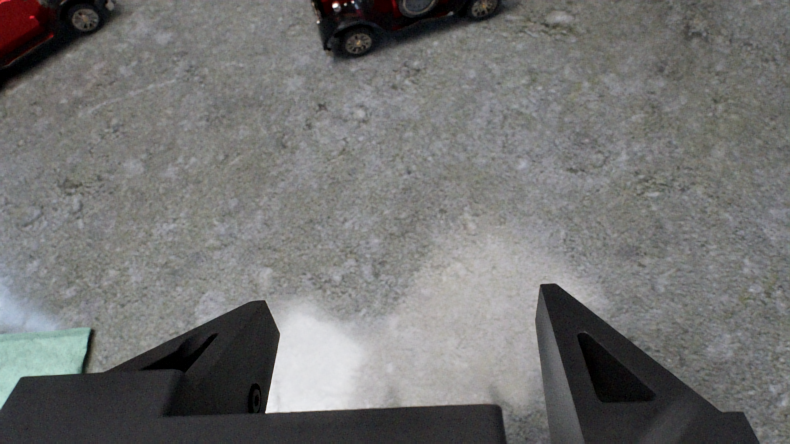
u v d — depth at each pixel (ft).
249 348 0.399
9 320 1.011
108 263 1.034
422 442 0.248
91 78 1.236
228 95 1.165
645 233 0.926
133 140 1.148
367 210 1.010
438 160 1.035
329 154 1.071
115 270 1.026
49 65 1.270
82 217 1.084
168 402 0.281
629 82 1.052
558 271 0.918
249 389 0.393
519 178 0.998
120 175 1.115
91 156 1.144
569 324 0.390
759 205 0.920
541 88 1.072
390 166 1.043
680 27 1.089
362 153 1.063
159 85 1.201
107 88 1.217
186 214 1.057
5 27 1.183
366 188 1.030
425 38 1.160
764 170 0.944
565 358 0.367
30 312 1.013
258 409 0.407
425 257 0.958
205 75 1.196
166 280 1.004
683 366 0.833
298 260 0.987
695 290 0.877
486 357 0.875
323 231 1.004
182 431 0.265
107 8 1.272
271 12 1.249
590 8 1.137
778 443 0.776
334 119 1.104
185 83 1.194
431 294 0.929
